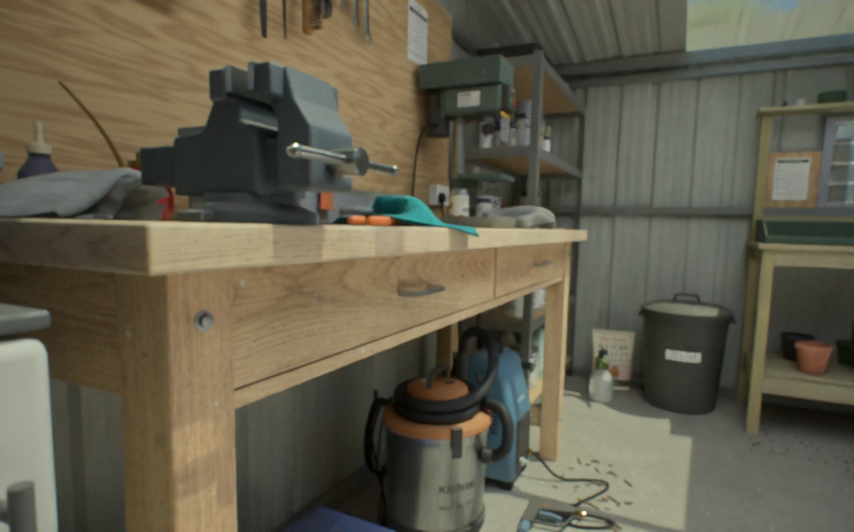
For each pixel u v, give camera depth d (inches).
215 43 43.19
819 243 84.73
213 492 19.12
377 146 66.62
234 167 19.53
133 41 36.90
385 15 66.28
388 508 57.01
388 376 77.36
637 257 117.90
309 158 16.73
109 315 19.23
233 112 19.31
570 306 116.54
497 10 97.20
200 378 18.26
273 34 49.02
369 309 28.54
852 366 94.95
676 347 98.46
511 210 62.90
